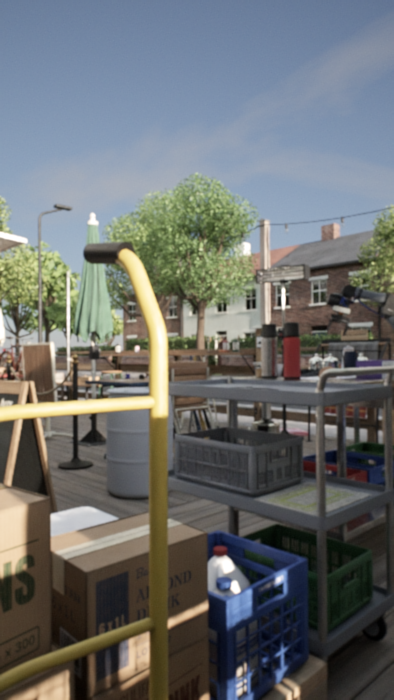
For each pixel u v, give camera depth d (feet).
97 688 3.005
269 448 5.733
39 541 2.837
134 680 3.150
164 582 2.156
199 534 3.574
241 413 22.545
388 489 5.614
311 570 6.097
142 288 2.228
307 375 8.785
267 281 19.550
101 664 3.025
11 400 8.980
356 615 5.265
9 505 2.778
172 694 3.378
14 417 1.797
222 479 6.226
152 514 2.155
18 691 2.604
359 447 10.565
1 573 2.656
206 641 3.629
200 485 6.103
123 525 3.796
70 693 2.816
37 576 2.824
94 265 18.401
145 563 3.253
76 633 3.051
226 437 7.049
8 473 8.557
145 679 3.213
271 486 5.749
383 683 4.940
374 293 9.297
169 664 3.365
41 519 2.850
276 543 6.400
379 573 7.400
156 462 2.149
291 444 6.028
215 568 4.754
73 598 3.079
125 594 3.148
